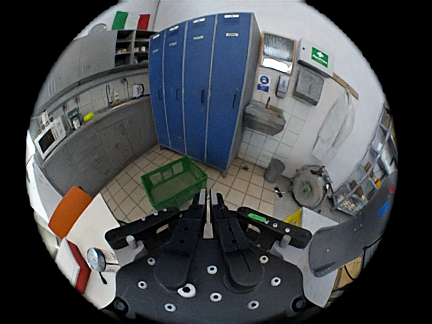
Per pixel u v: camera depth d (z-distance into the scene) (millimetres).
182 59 672
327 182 723
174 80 851
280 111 992
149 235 50
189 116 1058
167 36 503
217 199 103
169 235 67
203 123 1037
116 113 862
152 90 1036
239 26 316
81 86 399
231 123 904
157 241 55
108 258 96
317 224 264
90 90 579
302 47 328
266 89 929
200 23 358
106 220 222
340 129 584
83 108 609
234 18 264
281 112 993
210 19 313
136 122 1193
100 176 888
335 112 540
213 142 1125
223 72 648
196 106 950
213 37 452
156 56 703
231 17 261
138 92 1082
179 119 1143
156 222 56
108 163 977
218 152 1175
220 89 753
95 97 720
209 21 332
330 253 100
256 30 361
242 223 70
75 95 374
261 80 889
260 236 57
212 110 907
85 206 259
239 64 557
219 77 688
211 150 1204
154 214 64
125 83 1065
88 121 570
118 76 876
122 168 1272
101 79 646
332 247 108
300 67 512
